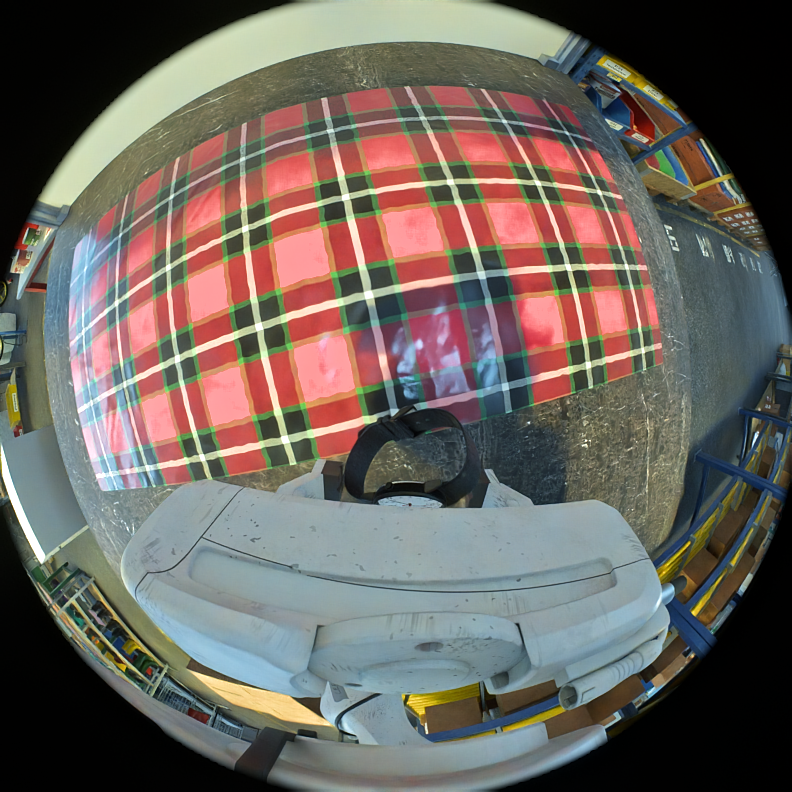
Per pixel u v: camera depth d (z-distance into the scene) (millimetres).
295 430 355
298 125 288
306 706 768
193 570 63
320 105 282
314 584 71
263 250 320
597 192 314
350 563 78
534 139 299
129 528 376
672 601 532
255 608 54
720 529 765
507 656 51
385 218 321
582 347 352
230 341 336
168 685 1570
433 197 317
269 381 345
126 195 278
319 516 97
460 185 315
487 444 367
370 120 292
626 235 326
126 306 317
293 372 345
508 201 319
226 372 342
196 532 76
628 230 324
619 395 365
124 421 344
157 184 284
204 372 340
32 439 571
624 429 374
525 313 343
